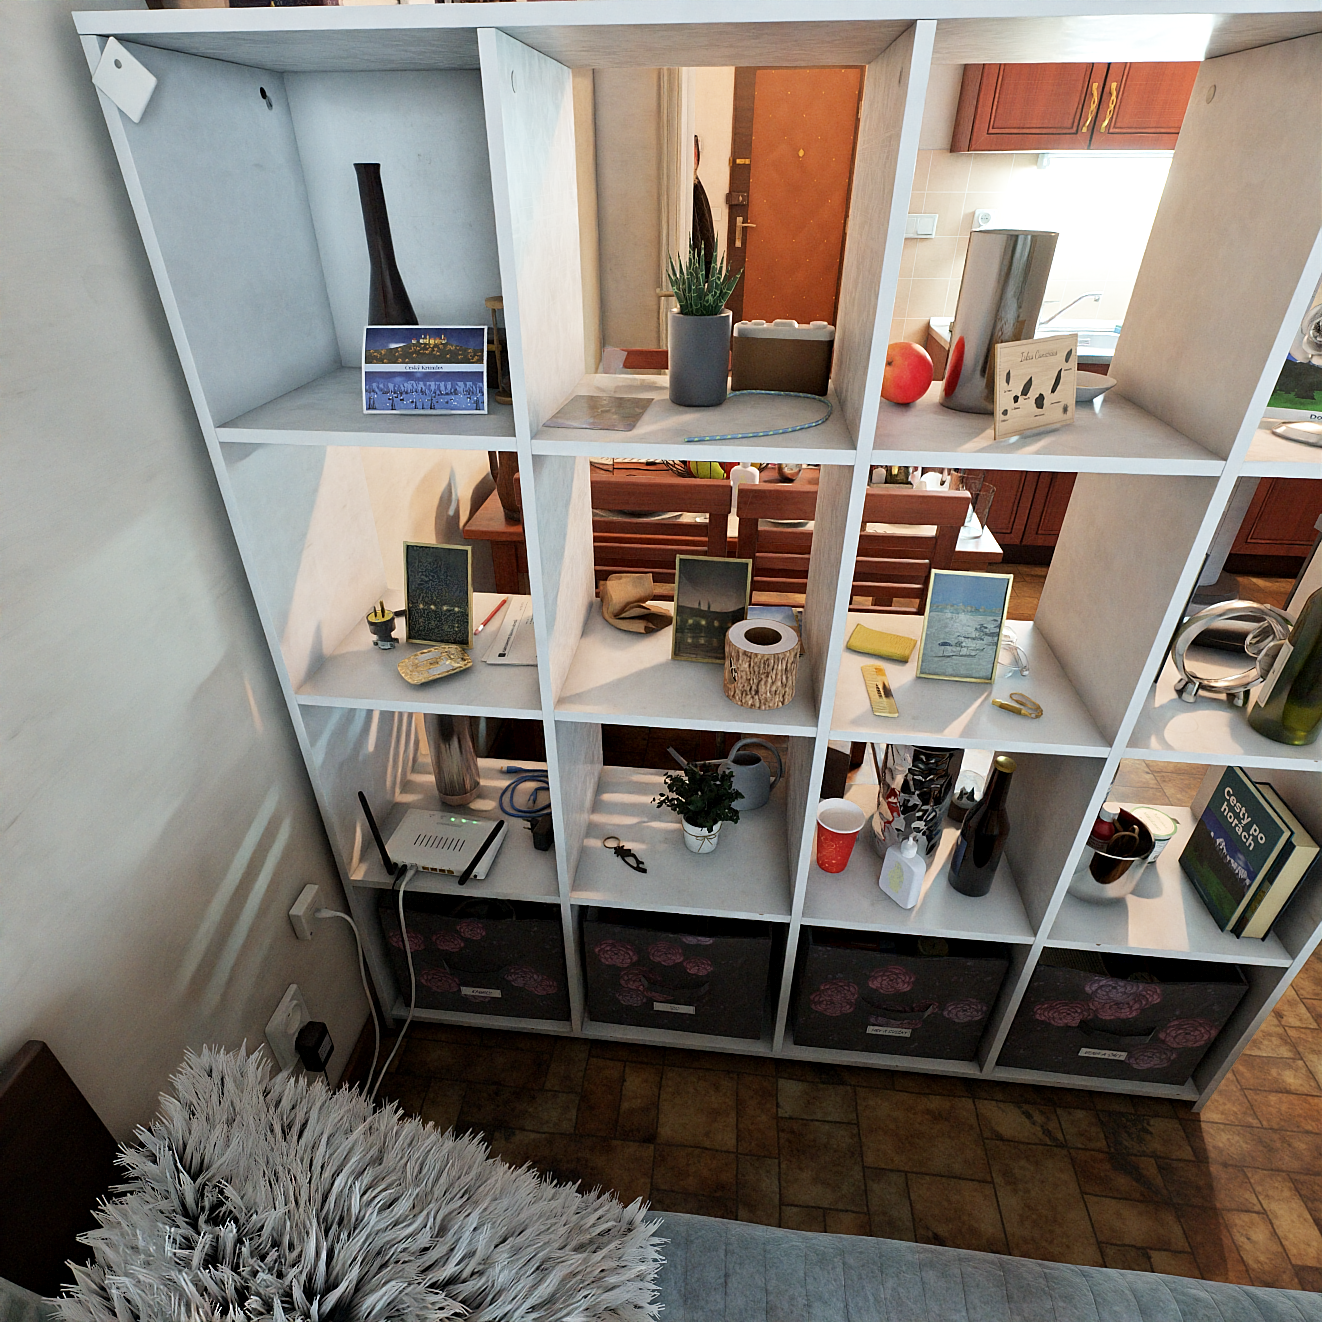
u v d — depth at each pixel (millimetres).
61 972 770
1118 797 2073
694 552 1485
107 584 799
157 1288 509
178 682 911
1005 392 835
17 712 705
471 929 1354
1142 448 829
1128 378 1005
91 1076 815
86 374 758
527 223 801
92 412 768
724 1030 1440
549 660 1016
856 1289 733
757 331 998
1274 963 1166
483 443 869
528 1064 1456
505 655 1172
